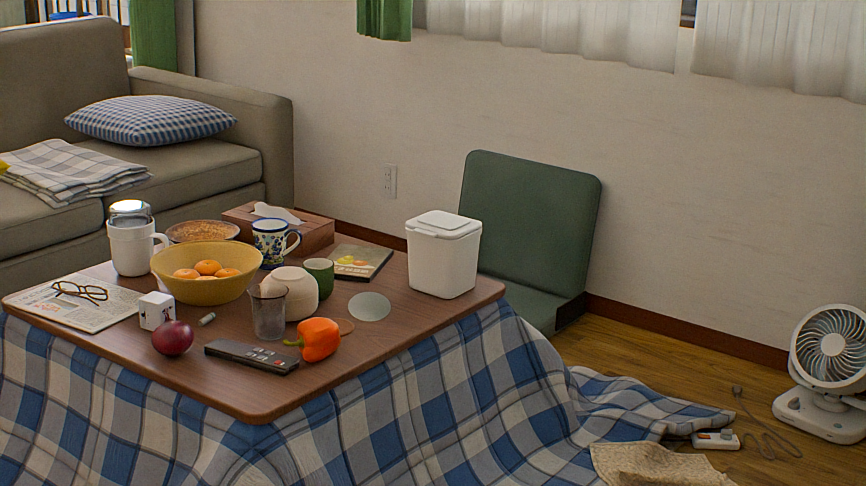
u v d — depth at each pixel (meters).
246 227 2.691
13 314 2.316
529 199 3.245
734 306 3.047
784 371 2.999
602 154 3.172
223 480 1.901
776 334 2.992
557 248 3.209
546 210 3.215
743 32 2.776
